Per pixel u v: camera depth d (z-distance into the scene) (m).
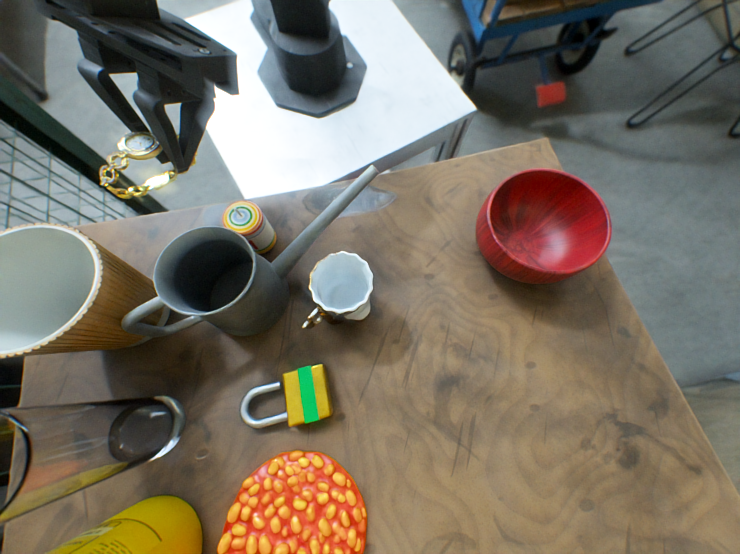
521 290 0.364
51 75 1.446
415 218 0.392
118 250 0.373
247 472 0.305
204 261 0.313
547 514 0.299
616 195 1.306
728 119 1.421
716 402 0.859
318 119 0.616
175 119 1.394
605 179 1.329
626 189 1.315
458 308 0.357
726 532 0.298
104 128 1.370
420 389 0.329
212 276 0.344
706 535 0.297
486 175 0.413
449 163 0.418
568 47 1.269
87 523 0.293
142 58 0.226
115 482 0.302
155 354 0.337
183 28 0.240
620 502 0.303
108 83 0.251
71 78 1.444
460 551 0.289
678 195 1.307
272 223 0.387
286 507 0.288
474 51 1.246
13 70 1.289
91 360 0.335
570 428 0.321
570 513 0.299
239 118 0.613
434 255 0.377
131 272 0.294
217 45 0.230
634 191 1.312
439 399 0.326
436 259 0.375
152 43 0.202
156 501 0.281
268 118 0.614
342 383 0.330
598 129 1.406
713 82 1.483
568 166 1.348
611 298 0.363
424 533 0.292
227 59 0.223
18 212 1.244
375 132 0.609
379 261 0.373
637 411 0.327
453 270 0.371
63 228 0.260
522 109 1.439
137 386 0.327
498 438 0.316
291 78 0.600
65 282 0.313
